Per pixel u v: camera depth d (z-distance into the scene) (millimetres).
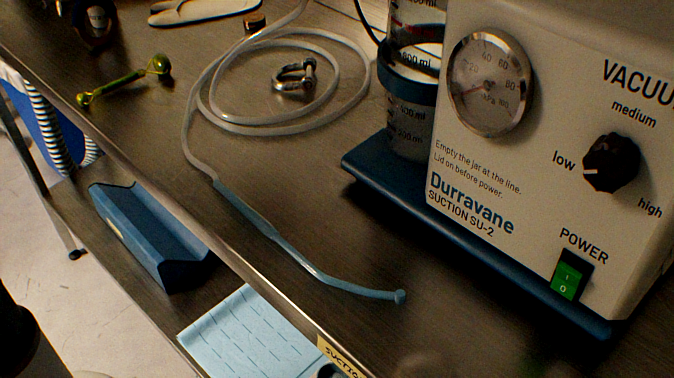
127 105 719
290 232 564
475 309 495
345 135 657
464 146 445
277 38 806
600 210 382
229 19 851
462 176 465
